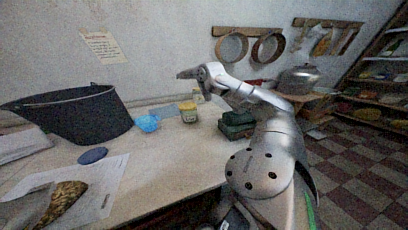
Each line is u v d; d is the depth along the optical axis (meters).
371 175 0.952
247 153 0.132
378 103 1.354
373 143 1.269
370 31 1.170
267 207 0.084
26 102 0.401
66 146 0.466
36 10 0.438
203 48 0.729
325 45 0.973
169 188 0.299
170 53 0.684
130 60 0.639
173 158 0.387
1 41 0.456
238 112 0.406
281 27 0.817
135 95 0.773
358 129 1.499
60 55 0.535
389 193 0.830
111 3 0.489
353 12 0.947
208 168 0.347
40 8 0.438
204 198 0.720
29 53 0.500
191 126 0.559
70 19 0.479
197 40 0.689
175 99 0.876
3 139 0.406
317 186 0.894
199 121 0.598
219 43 0.676
